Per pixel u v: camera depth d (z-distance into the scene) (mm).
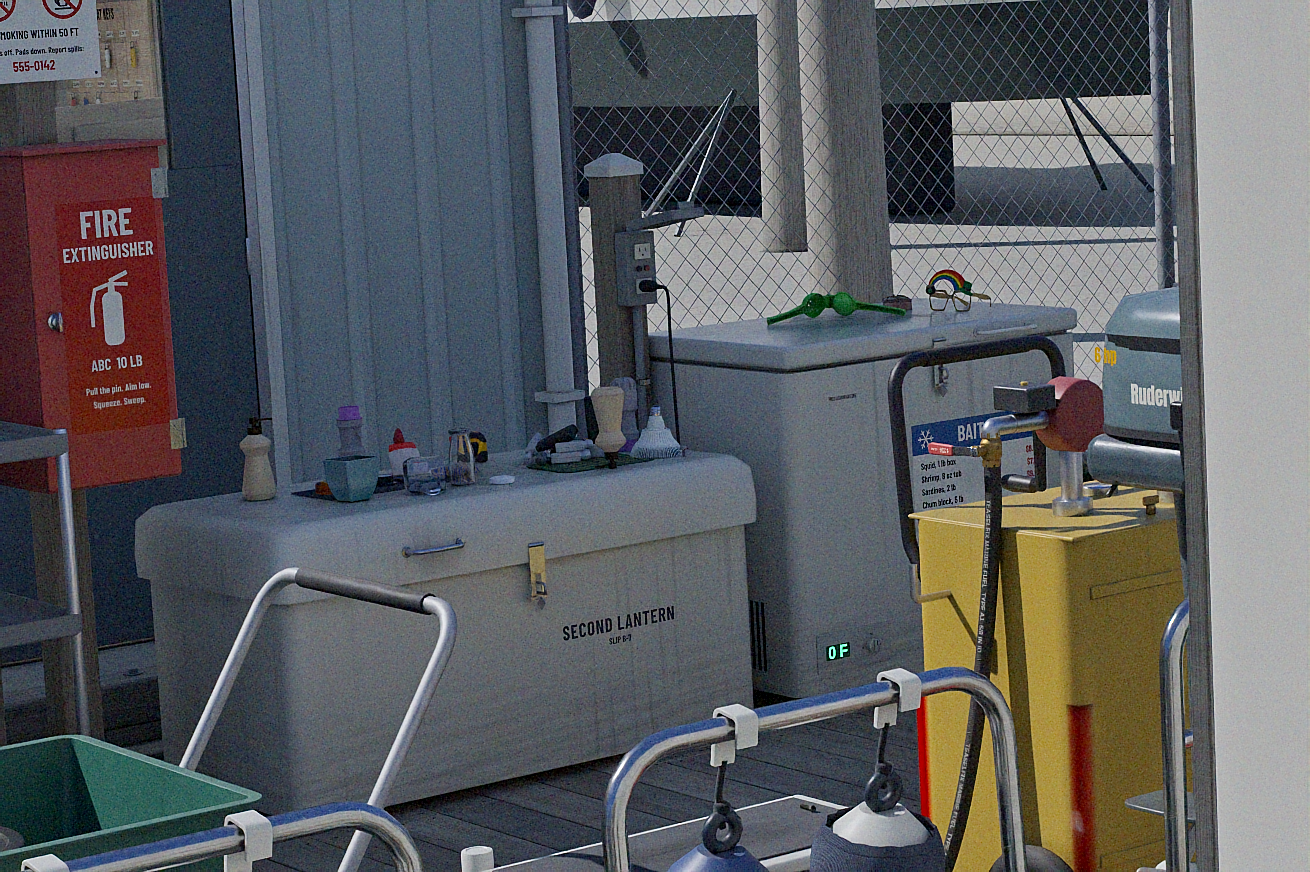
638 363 7480
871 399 7294
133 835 4078
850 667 7313
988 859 5328
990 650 5213
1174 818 4255
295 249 8806
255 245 8698
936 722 5391
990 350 5552
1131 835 5200
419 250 9046
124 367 6454
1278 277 1157
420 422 9091
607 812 3755
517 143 9217
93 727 6731
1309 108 1136
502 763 6734
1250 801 1200
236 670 4732
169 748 6874
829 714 3943
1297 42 1136
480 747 6698
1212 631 1206
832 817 4129
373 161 8934
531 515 6708
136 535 6832
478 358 9193
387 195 8969
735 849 3928
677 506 6932
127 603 8553
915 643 7430
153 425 6504
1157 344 4445
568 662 6817
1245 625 1191
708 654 7042
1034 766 5208
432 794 6635
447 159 9079
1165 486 4464
